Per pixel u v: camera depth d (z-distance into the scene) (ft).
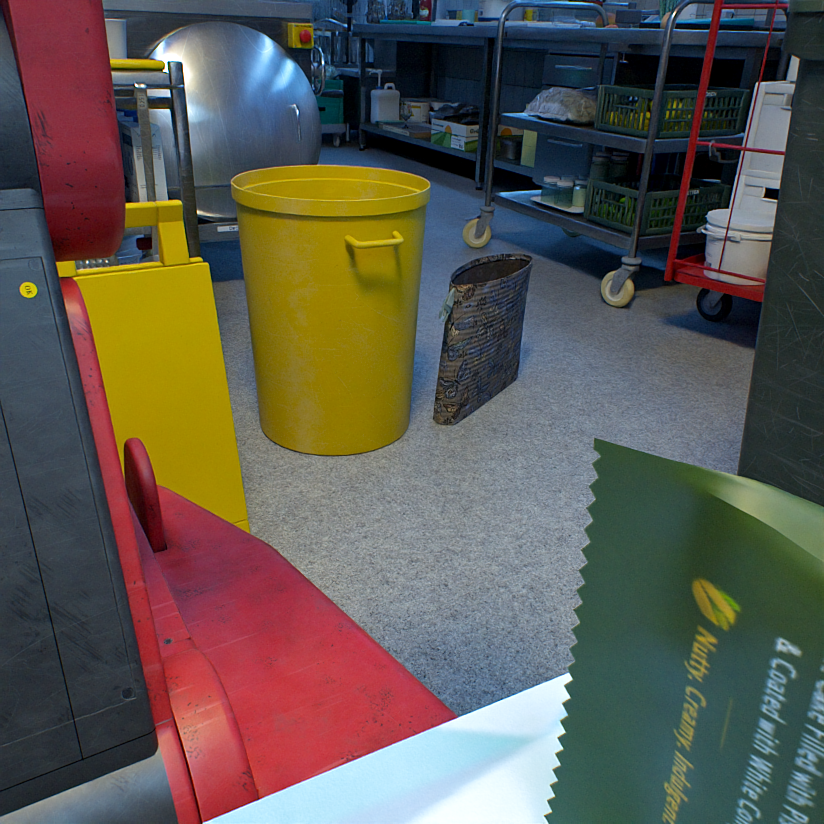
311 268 4.919
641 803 0.413
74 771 1.411
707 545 0.342
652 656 0.380
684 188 7.220
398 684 2.006
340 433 5.494
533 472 5.470
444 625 4.033
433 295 9.077
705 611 0.347
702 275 7.546
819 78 3.205
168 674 1.626
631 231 8.821
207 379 4.270
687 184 7.205
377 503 5.050
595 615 0.393
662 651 0.374
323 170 5.888
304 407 5.413
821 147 3.263
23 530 1.373
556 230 12.289
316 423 5.455
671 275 7.588
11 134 1.327
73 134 1.369
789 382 3.654
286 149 8.549
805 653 0.311
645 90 8.272
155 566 2.063
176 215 4.021
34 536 1.381
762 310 3.710
